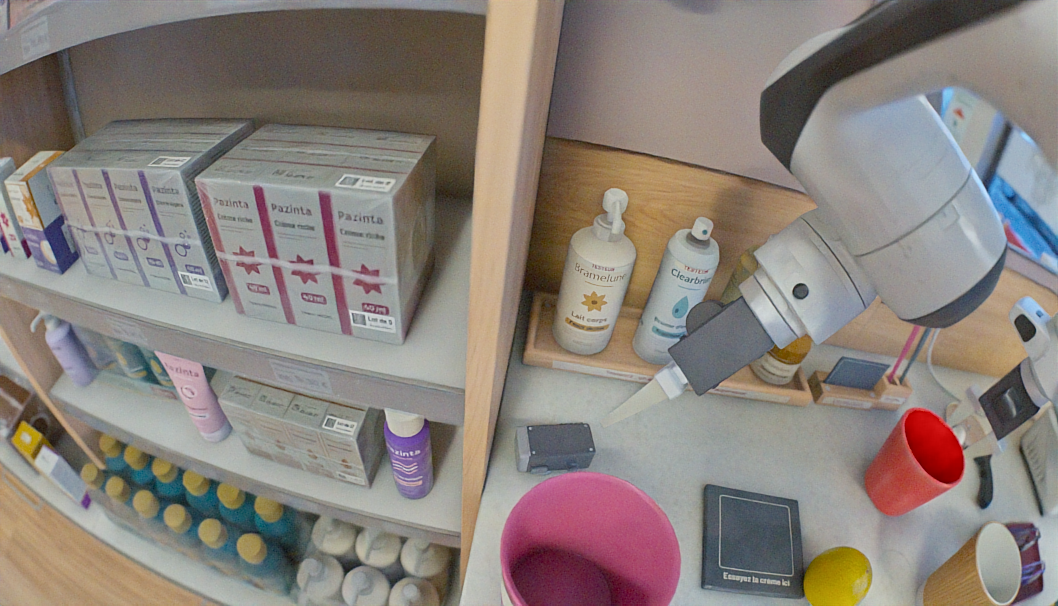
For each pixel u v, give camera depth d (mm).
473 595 354
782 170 467
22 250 370
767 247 326
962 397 576
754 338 325
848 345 629
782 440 500
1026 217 400
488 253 246
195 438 560
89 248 353
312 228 299
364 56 442
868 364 512
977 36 73
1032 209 389
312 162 305
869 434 513
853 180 203
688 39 397
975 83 85
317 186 281
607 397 527
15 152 405
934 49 97
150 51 438
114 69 453
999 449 354
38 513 955
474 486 419
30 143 433
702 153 472
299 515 686
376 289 329
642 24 395
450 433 630
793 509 424
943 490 352
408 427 452
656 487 447
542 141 441
